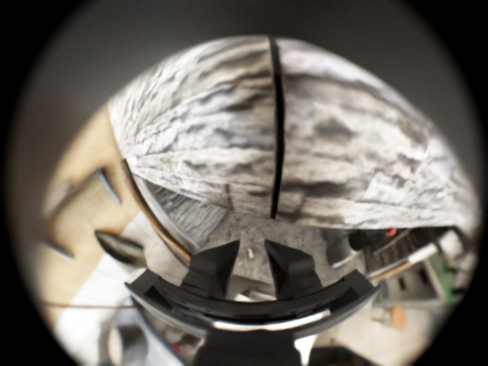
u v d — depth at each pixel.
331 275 0.270
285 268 0.052
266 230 0.582
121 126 0.123
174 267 0.594
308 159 0.051
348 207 0.054
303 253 0.059
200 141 0.070
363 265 0.211
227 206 0.104
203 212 0.511
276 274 0.071
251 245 0.515
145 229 0.422
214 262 0.055
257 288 0.855
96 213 0.137
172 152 0.090
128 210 0.326
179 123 0.067
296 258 0.054
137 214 0.381
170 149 0.088
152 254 0.432
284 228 0.575
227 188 0.088
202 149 0.074
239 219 0.668
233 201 0.096
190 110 0.057
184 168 0.096
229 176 0.079
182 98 0.053
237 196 0.089
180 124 0.067
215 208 0.599
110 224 0.205
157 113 0.067
